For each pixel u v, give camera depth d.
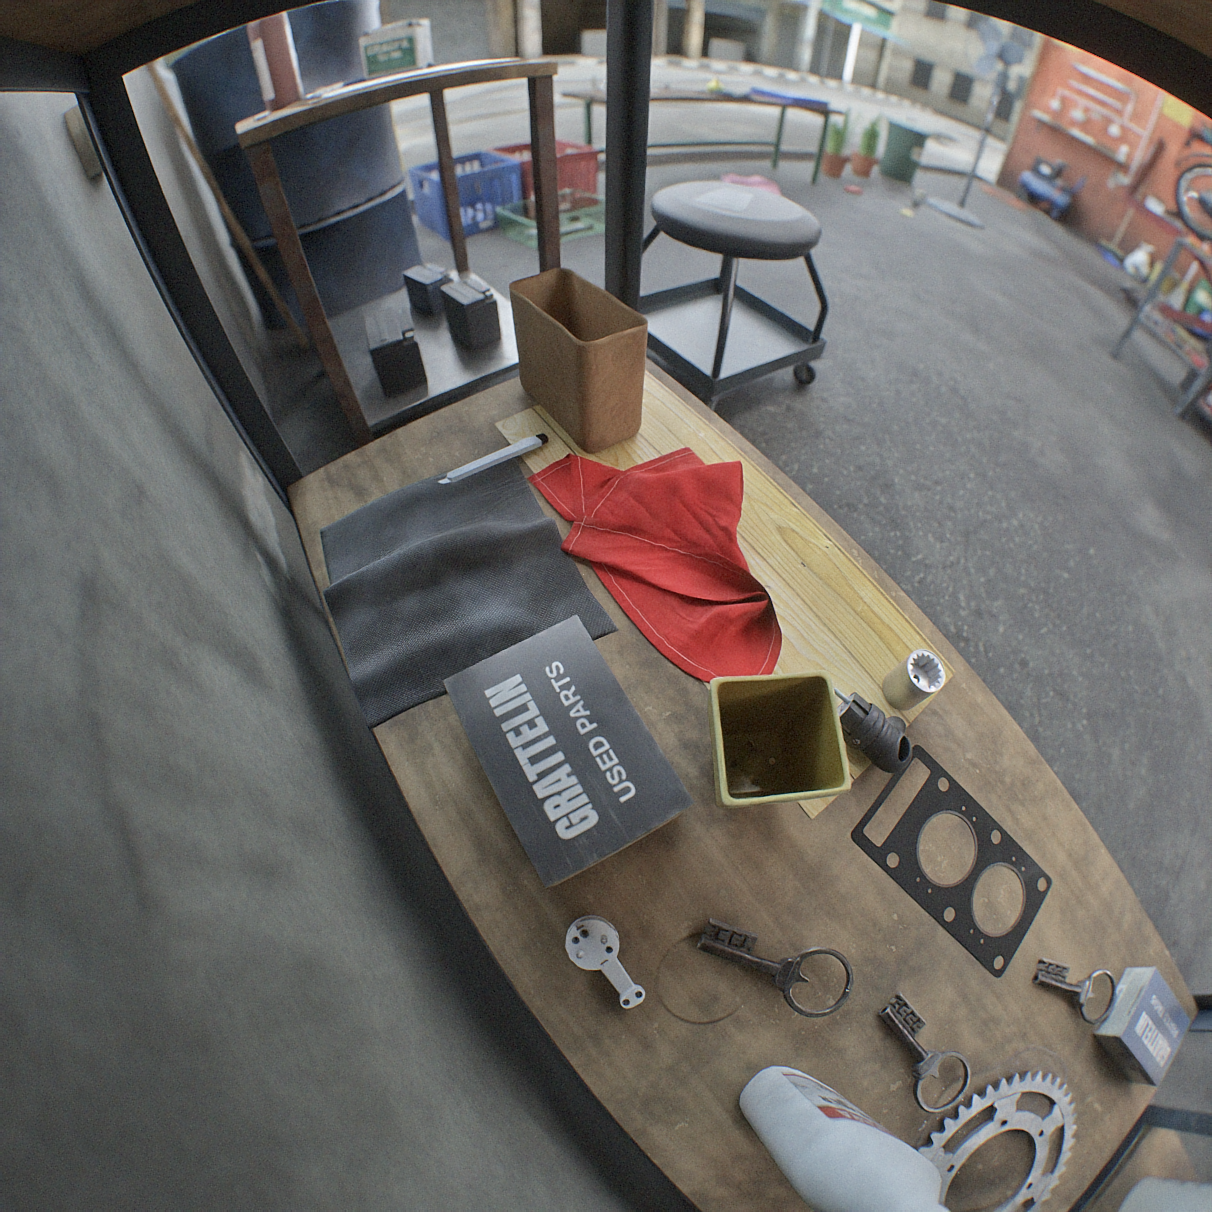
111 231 0.287
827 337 1.191
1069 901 0.304
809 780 0.353
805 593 0.477
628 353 0.477
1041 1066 0.223
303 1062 0.137
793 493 0.545
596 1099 0.265
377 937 0.289
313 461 0.939
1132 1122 0.148
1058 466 0.987
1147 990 0.208
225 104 0.645
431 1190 0.124
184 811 0.179
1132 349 1.536
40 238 0.159
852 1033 0.275
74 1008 0.062
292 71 0.443
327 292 1.175
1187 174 1.168
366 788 0.478
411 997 0.269
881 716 0.373
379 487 0.547
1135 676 0.687
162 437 0.339
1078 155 2.508
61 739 0.120
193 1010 0.107
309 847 0.285
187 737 0.216
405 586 0.469
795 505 0.535
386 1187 0.108
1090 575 0.812
